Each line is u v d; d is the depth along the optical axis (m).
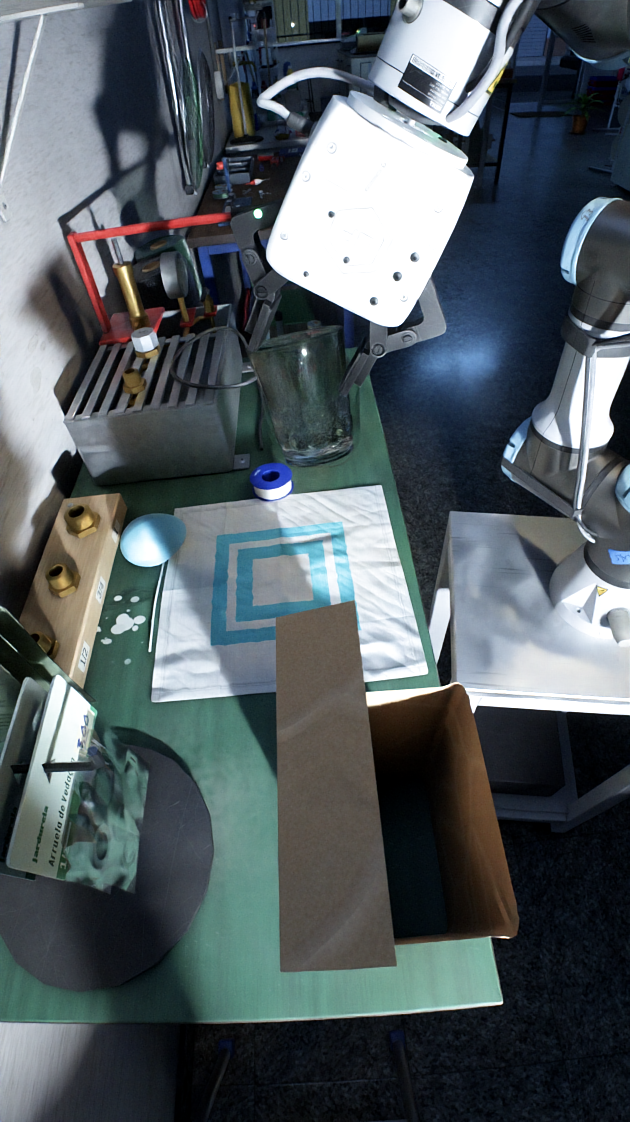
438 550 1.725
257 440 0.724
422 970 0.329
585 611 0.603
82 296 0.792
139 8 1.163
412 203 0.261
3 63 0.574
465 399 2.279
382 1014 0.315
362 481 0.653
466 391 2.320
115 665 0.506
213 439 0.637
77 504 0.586
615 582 0.553
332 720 0.178
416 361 2.518
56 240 0.708
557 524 0.727
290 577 0.559
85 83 0.823
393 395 2.333
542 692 0.567
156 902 0.360
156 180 1.255
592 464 0.526
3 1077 0.435
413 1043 0.915
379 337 0.337
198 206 1.797
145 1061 0.738
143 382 0.623
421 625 0.511
